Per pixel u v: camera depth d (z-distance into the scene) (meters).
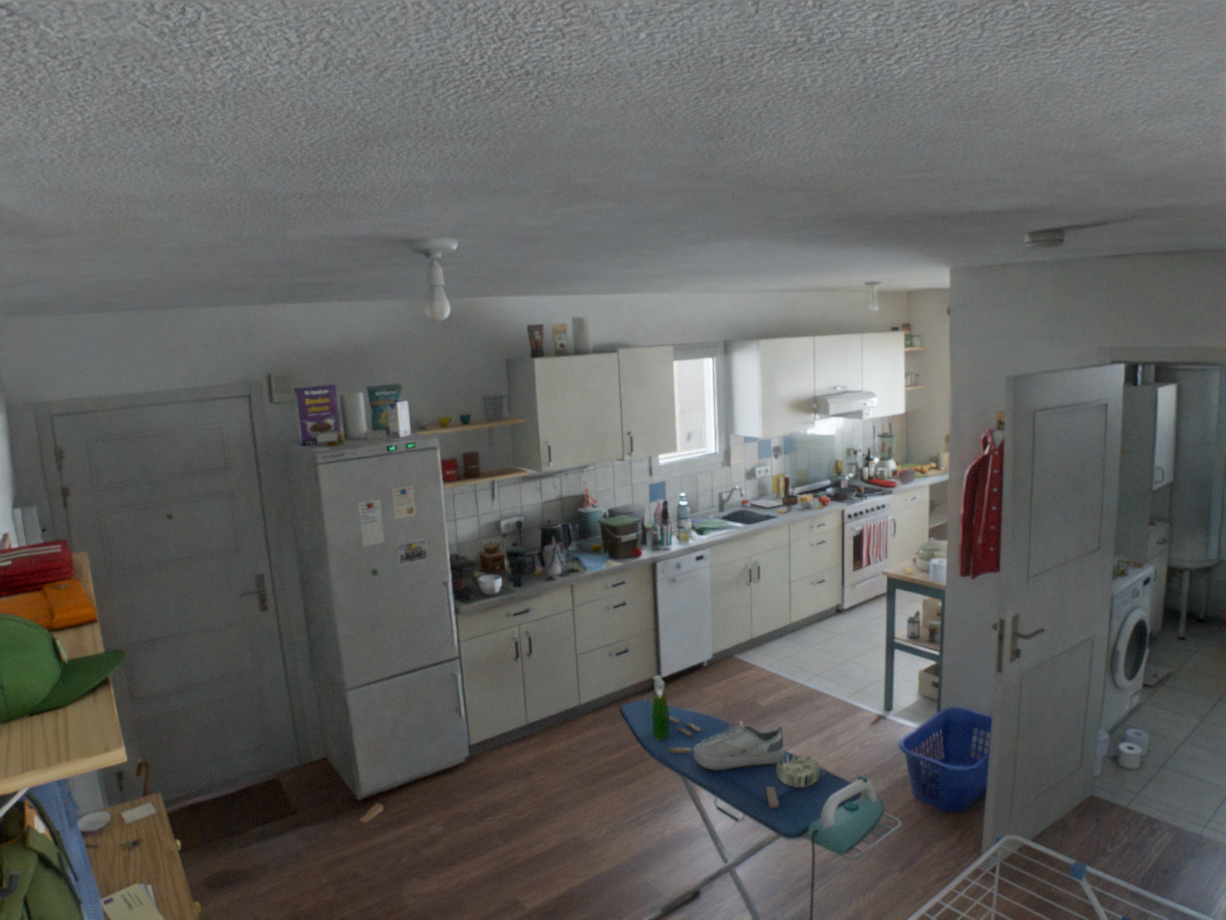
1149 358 3.128
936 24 0.589
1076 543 3.144
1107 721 4.026
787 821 2.216
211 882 3.242
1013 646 2.960
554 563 4.552
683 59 0.661
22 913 0.925
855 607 6.241
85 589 1.379
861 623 5.902
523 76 0.685
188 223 1.315
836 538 5.949
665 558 4.872
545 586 4.363
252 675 4.043
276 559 4.059
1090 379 3.067
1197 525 5.008
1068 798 3.401
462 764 4.207
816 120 0.886
